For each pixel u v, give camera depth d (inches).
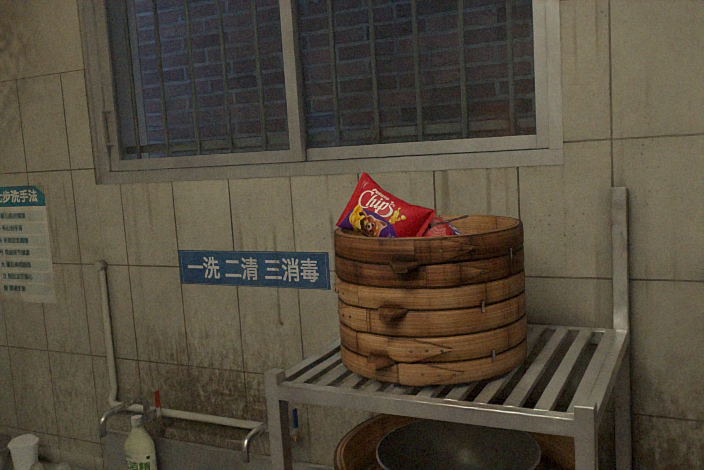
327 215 71.41
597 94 58.40
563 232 61.16
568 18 58.60
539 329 60.09
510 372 49.78
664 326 58.52
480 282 47.19
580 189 60.03
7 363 97.17
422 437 59.52
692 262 56.91
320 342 73.86
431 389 47.36
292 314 74.95
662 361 58.97
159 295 83.00
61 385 92.83
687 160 56.07
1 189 92.83
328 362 54.67
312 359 55.83
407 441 58.77
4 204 92.97
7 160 91.58
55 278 90.56
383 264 47.32
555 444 59.46
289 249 74.01
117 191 83.74
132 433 82.84
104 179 85.74
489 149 65.62
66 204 87.85
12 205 92.30
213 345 80.37
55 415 94.17
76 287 89.06
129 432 87.96
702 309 57.06
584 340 56.16
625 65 57.15
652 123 56.84
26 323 94.26
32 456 90.56
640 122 57.23
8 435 96.87
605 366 49.84
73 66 84.17
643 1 55.93
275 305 75.78
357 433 59.88
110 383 87.45
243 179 75.41
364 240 47.75
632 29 56.56
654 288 58.47
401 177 67.23
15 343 95.83
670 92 55.95
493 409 43.33
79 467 93.44
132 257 84.10
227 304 78.67
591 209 59.85
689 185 56.25
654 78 56.33
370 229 51.22
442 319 46.52
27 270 92.71
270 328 76.48
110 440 88.94
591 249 60.30
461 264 46.26
